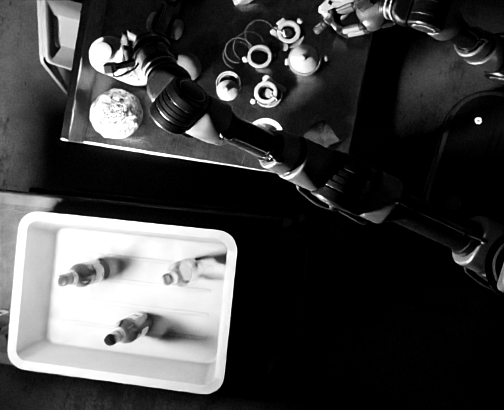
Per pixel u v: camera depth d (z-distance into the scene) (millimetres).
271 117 1872
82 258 1965
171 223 1929
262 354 1901
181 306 1927
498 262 1442
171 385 1805
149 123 1921
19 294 1860
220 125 1297
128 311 1949
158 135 1918
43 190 2374
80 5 2446
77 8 2432
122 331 1766
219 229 1910
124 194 2717
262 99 1836
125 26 1924
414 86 2696
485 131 2412
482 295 2677
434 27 1611
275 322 2269
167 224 1931
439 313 2702
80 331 1971
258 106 1877
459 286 2689
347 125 1844
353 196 1400
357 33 1732
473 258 1483
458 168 2428
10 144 2939
